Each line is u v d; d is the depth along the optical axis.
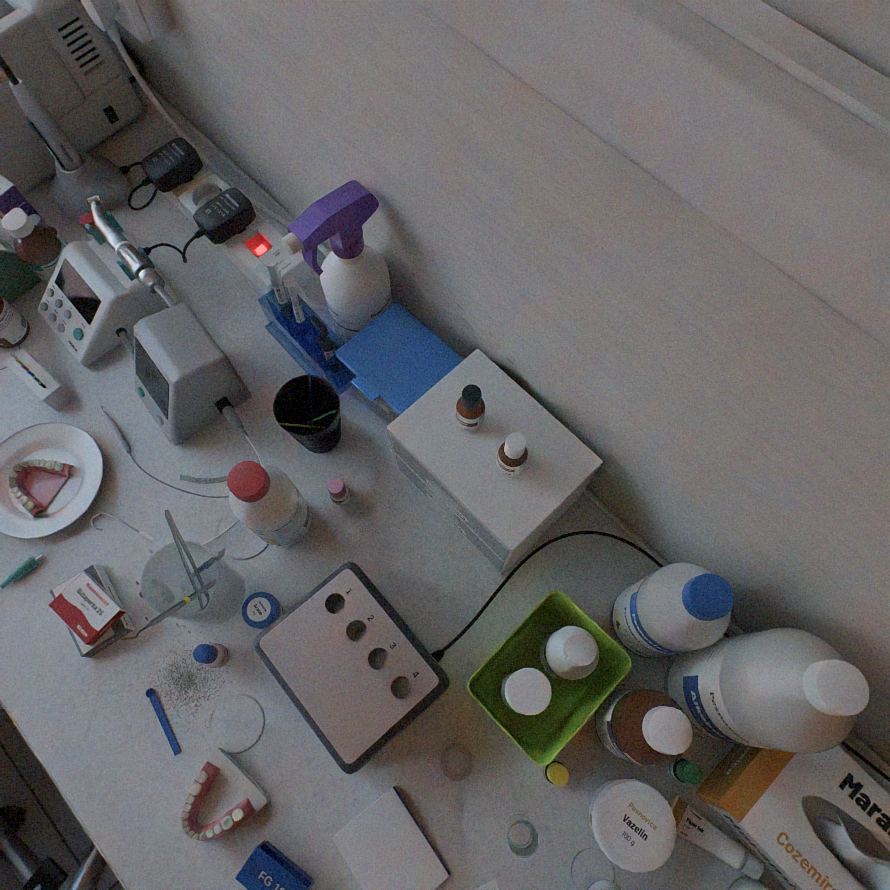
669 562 0.708
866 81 0.238
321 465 0.754
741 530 0.547
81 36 0.808
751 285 0.360
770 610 0.606
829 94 0.239
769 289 0.353
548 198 0.442
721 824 0.625
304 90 0.603
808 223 0.239
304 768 0.643
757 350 0.390
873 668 0.538
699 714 0.582
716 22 0.252
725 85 0.242
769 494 0.481
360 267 0.678
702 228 0.359
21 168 0.851
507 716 0.657
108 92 0.871
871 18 0.236
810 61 0.242
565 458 0.626
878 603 0.472
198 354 0.683
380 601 0.610
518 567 0.708
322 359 0.802
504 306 0.594
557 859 0.615
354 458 0.757
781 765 0.589
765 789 0.582
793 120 0.234
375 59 0.484
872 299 0.240
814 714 0.459
